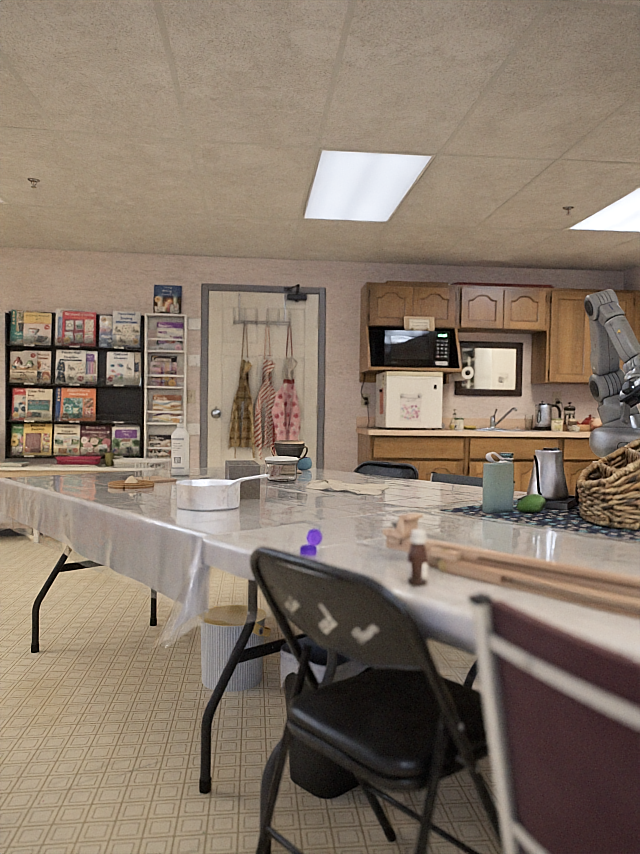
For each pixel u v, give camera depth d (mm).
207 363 5591
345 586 1106
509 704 836
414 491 2639
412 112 2876
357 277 5713
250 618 1934
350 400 5738
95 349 5493
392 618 1073
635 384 2190
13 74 2622
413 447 5184
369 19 2212
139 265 5523
